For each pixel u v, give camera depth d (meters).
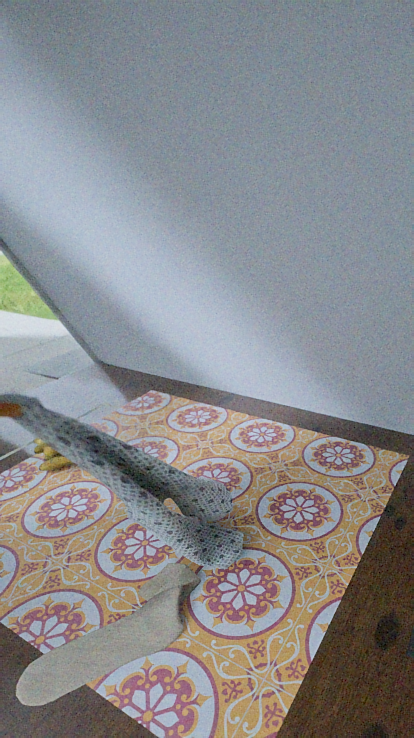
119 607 0.446
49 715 0.357
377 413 0.714
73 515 0.573
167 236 0.523
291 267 0.483
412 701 0.359
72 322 0.906
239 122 0.353
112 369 1.028
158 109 0.373
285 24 0.280
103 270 0.659
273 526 0.545
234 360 0.754
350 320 0.524
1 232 0.683
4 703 0.366
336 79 0.296
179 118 0.372
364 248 0.417
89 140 0.436
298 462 0.667
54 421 0.222
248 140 0.365
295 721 0.348
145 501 0.318
